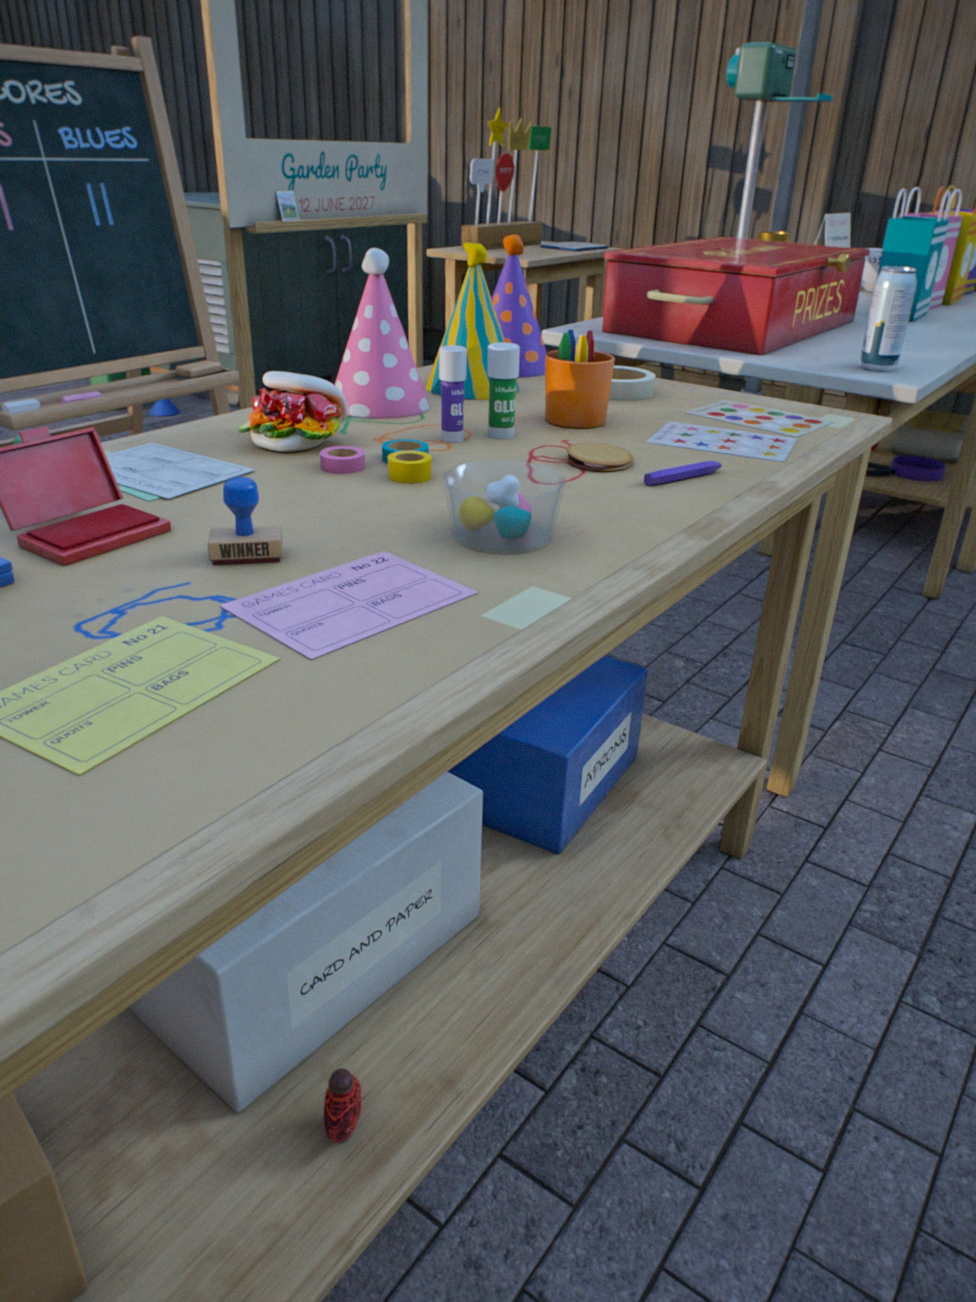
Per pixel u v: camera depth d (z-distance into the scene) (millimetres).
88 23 5392
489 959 1038
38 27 5646
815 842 1553
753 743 1403
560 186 4088
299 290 3835
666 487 915
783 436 1092
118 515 769
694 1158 1054
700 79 3599
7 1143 675
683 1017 1226
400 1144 844
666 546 780
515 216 4265
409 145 2789
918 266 1706
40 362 1957
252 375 2589
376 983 971
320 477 910
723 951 1328
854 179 3412
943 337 1610
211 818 452
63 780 475
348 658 595
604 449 980
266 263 3664
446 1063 919
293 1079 899
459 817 990
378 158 2707
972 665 2100
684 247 1595
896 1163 1057
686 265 1428
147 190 2092
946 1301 931
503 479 761
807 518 1229
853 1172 1046
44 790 468
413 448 979
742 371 1385
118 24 5258
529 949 1053
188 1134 846
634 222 3957
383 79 4407
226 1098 866
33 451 753
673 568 746
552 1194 1019
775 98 1862
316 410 964
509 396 1027
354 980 938
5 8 5759
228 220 2371
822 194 3493
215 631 622
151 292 2134
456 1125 862
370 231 4052
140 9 5119
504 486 754
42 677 561
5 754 493
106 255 2038
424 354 4862
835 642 2179
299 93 4710
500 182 3272
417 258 2977
